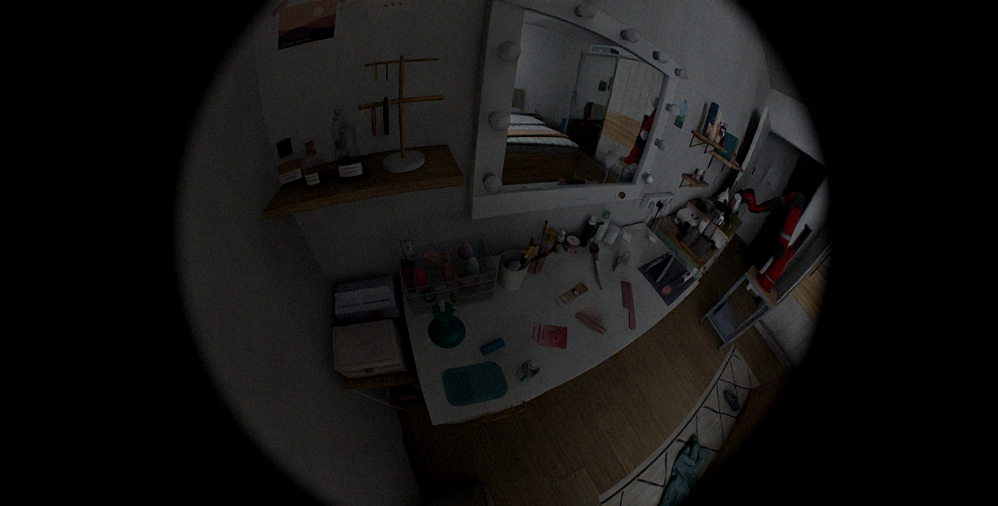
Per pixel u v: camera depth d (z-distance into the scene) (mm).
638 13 369
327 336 490
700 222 1040
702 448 538
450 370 473
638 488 469
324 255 554
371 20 251
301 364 305
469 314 613
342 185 332
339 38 247
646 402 927
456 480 583
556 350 547
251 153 235
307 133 341
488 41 342
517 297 678
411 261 570
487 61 373
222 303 138
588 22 350
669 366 1111
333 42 246
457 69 400
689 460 480
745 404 648
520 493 545
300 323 367
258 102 222
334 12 201
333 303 612
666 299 695
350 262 612
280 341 263
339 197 314
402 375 485
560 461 693
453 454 703
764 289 821
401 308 652
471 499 393
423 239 672
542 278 747
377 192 342
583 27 361
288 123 301
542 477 620
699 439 600
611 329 603
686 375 1026
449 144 516
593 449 733
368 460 336
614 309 663
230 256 177
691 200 1354
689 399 868
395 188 352
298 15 163
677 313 1489
